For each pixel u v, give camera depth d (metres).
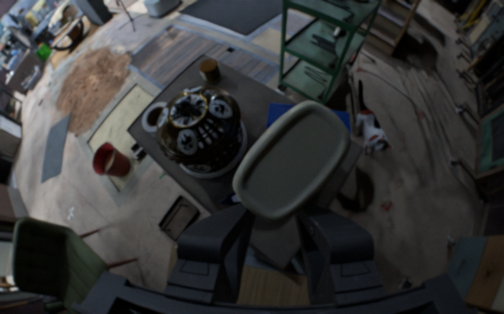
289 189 0.093
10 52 1.473
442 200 1.231
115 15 2.658
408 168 1.344
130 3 2.655
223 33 1.924
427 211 1.224
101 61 2.055
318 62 1.102
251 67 1.722
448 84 1.588
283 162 0.092
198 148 0.405
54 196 1.494
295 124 0.090
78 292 0.815
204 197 0.533
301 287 0.495
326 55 1.119
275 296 0.493
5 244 0.968
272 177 0.093
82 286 0.828
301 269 0.598
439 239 1.138
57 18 1.836
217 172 0.531
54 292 0.778
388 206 1.275
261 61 1.739
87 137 1.663
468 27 1.798
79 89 1.936
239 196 0.096
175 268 0.065
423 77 1.619
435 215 1.204
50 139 1.744
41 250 0.753
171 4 2.130
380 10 1.513
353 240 0.065
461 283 0.713
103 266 0.881
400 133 1.437
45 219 1.420
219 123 0.407
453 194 1.229
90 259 0.871
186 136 0.390
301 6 0.776
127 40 2.135
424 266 1.094
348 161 0.535
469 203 1.177
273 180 0.093
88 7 2.035
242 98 0.618
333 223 0.081
